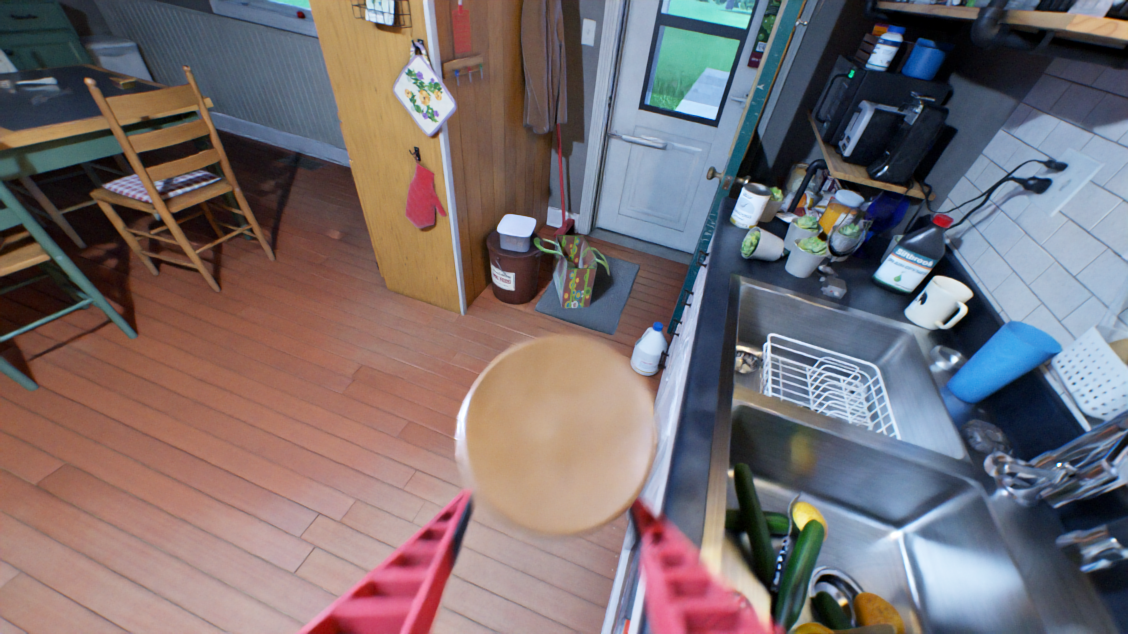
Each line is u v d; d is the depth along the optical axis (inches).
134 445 55.35
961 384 31.24
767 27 77.04
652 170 102.57
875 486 29.28
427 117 56.54
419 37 50.99
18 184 96.90
